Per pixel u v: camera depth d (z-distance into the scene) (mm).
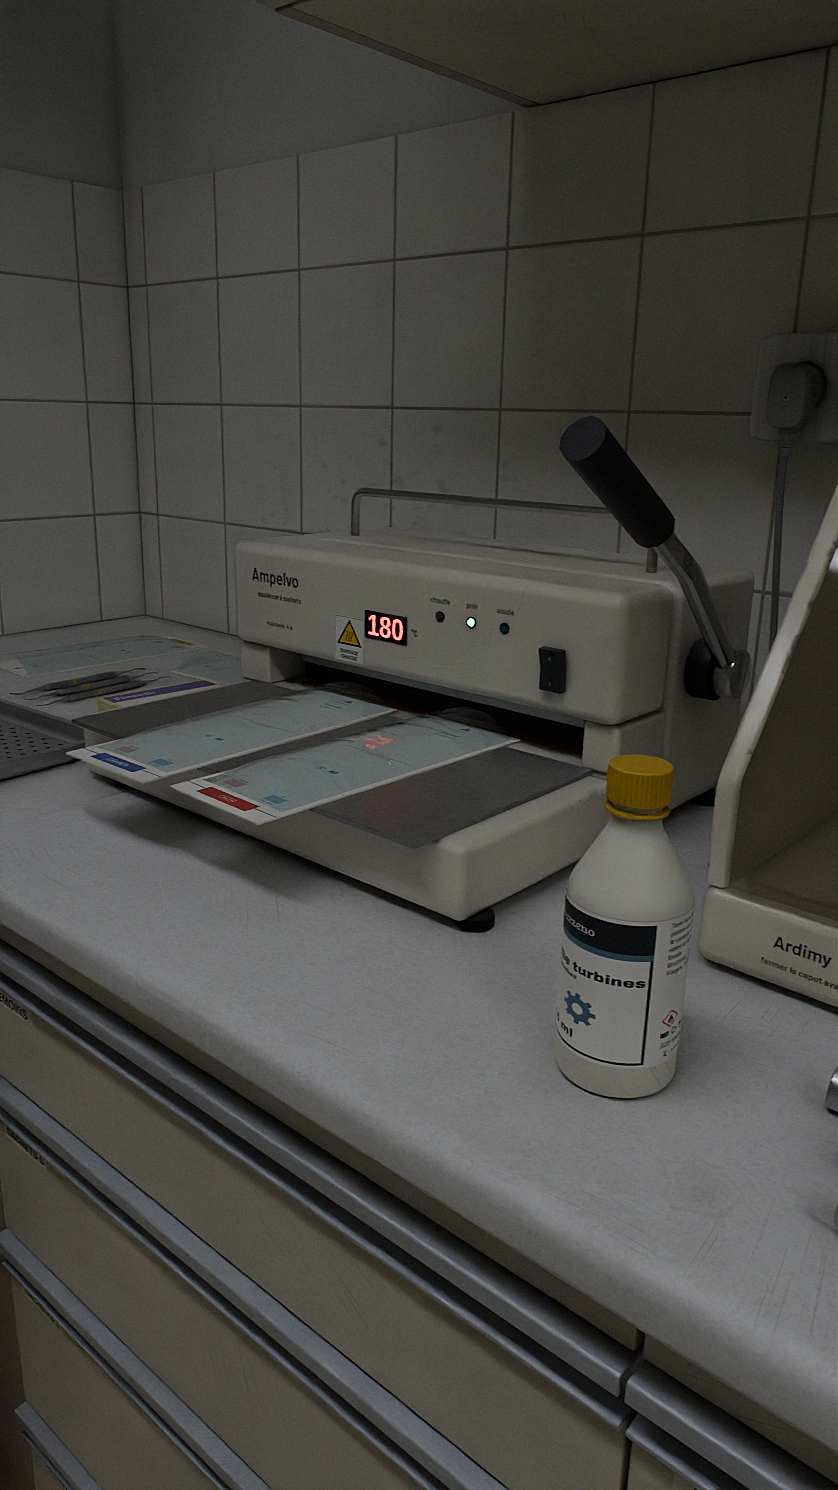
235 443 1360
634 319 963
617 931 452
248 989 562
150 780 693
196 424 1404
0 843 743
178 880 691
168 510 1483
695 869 726
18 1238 833
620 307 969
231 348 1328
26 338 1351
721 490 942
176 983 569
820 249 845
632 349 970
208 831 772
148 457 1488
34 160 1317
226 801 657
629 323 967
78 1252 761
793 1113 471
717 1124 463
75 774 886
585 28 788
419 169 1084
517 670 752
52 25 1298
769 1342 357
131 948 602
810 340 827
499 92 948
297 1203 559
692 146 895
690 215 909
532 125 990
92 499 1469
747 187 873
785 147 847
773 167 856
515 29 793
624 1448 438
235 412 1348
